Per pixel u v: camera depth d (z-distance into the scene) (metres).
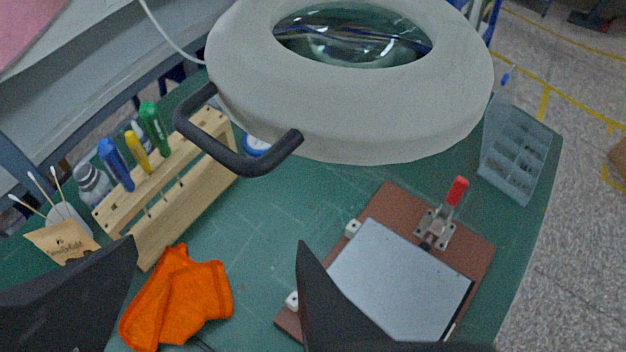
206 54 0.239
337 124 0.192
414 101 0.190
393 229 0.503
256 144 0.570
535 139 0.620
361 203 0.545
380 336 0.068
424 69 0.206
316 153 0.207
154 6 0.692
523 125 0.642
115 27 0.638
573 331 1.046
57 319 0.078
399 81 0.196
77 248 0.355
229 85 0.213
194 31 0.802
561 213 1.354
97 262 0.099
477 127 0.635
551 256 1.236
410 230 0.501
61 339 0.079
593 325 1.054
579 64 2.081
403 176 0.572
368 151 0.198
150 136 0.414
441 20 0.248
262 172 0.181
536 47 2.174
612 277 1.158
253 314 0.449
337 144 0.197
